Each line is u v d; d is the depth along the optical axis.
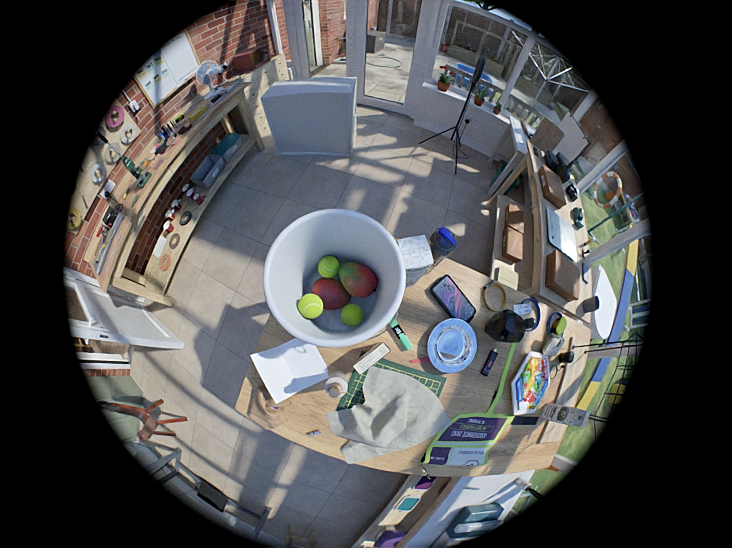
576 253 0.824
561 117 3.098
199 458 1.074
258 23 1.089
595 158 2.385
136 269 1.353
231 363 1.442
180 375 1.356
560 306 0.736
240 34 1.046
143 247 1.397
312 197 1.885
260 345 0.667
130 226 0.851
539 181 0.964
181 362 1.397
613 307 0.977
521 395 0.567
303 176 1.960
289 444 1.256
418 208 1.869
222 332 1.514
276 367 0.610
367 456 0.551
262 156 2.059
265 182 1.943
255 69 1.405
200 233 1.776
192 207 1.641
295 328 0.427
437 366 0.627
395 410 0.574
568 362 0.564
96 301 0.727
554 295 0.749
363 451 0.558
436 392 0.625
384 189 1.922
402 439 0.572
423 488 0.950
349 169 1.988
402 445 0.565
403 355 0.669
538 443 0.504
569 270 0.706
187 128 1.046
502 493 0.483
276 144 1.900
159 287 1.399
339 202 1.870
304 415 0.599
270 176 1.965
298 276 0.634
